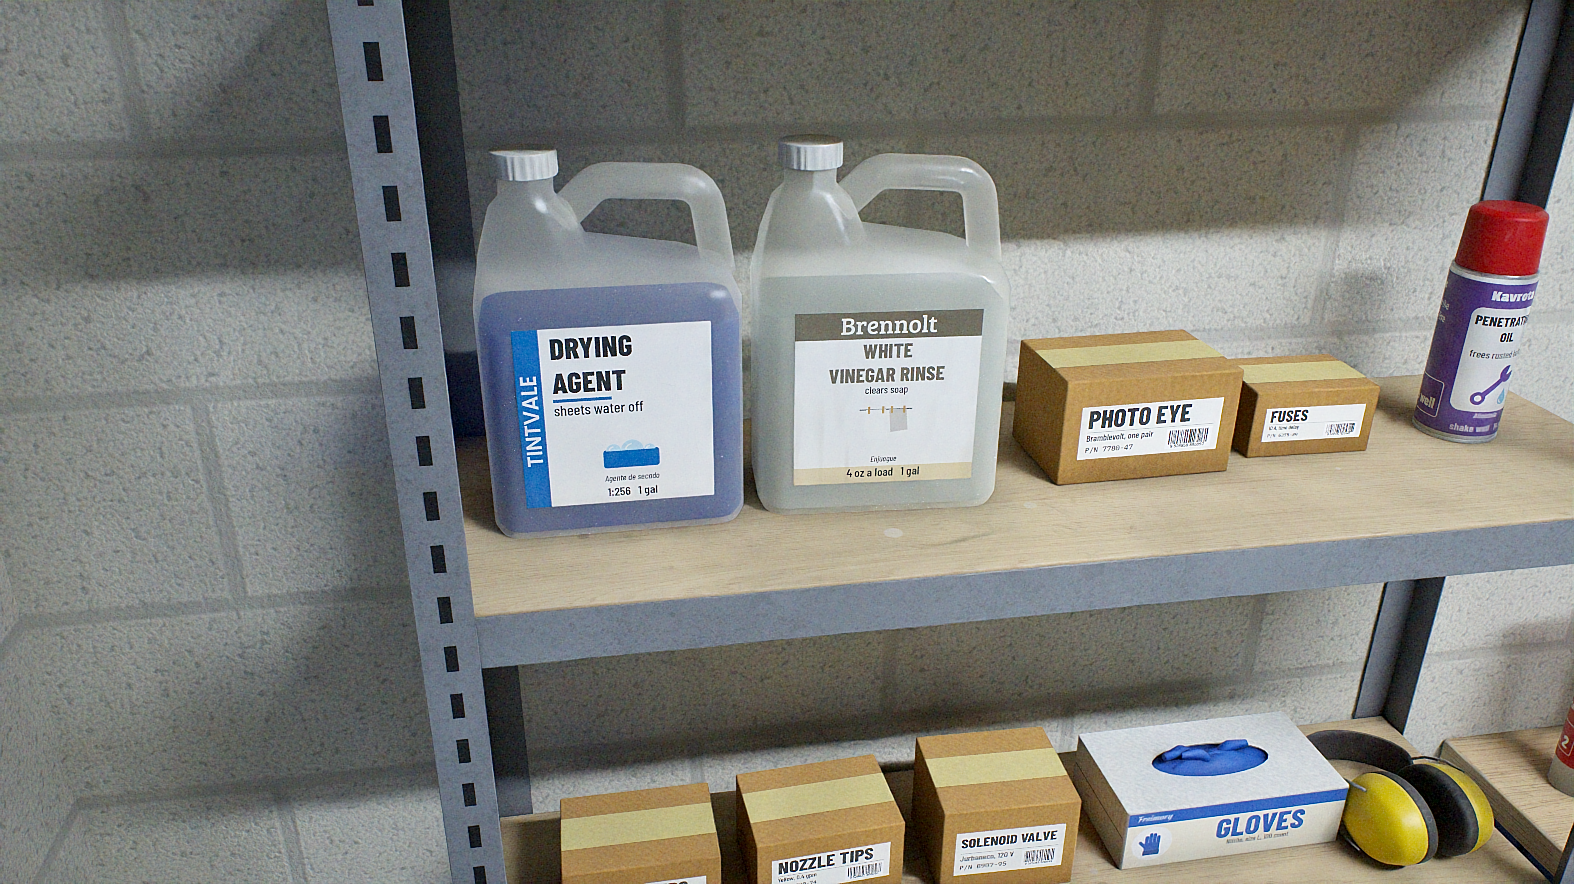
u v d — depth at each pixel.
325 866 1.216
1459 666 1.377
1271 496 0.949
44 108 0.890
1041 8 0.987
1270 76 1.046
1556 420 1.088
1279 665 1.328
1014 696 1.281
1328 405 1.002
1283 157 1.079
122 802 1.144
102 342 0.966
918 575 0.838
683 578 0.831
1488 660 1.381
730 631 0.827
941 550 0.868
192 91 0.903
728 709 1.223
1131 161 1.056
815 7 0.956
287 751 1.153
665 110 0.968
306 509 1.055
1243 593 0.892
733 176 1.000
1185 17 1.011
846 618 0.839
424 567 0.764
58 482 1.007
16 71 0.877
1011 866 1.122
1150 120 1.043
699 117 0.975
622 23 0.936
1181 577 0.876
